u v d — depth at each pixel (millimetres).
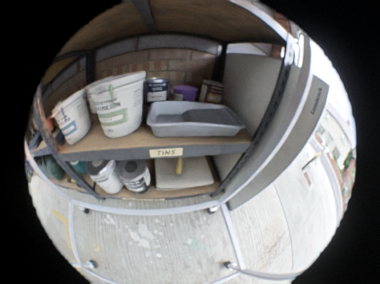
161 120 319
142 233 414
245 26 90
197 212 572
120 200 521
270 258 248
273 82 200
